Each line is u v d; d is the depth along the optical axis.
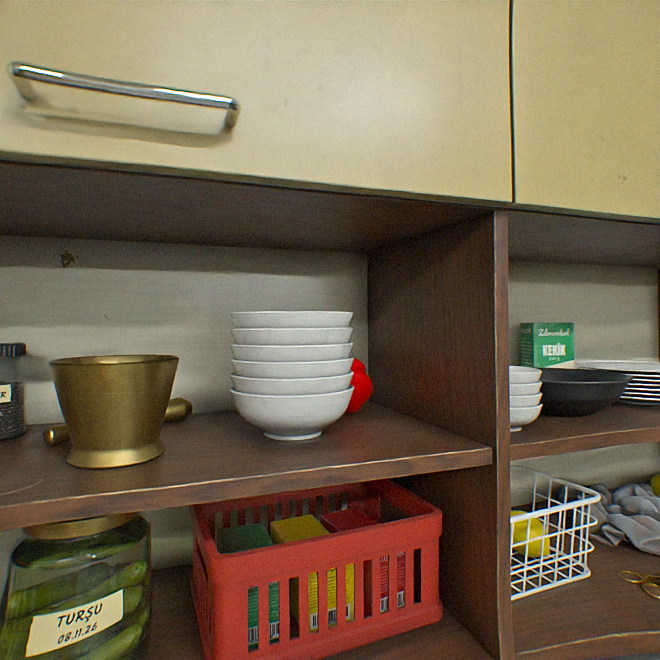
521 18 0.463
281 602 0.447
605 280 0.943
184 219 0.506
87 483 0.371
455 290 0.532
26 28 0.316
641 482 0.969
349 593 0.511
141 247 0.641
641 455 0.971
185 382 0.658
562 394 0.586
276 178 0.375
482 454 0.469
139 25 0.340
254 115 0.369
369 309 0.751
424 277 0.594
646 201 0.521
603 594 0.585
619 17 0.506
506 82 0.456
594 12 0.495
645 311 0.982
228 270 0.681
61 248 0.607
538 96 0.470
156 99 0.314
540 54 0.471
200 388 0.665
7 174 0.348
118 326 0.629
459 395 0.526
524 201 0.461
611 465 0.941
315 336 0.472
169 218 0.501
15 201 0.424
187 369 0.659
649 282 0.988
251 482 0.388
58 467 0.413
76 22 0.326
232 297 0.683
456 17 0.437
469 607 0.509
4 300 0.584
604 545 0.704
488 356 0.480
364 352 0.755
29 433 0.543
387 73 0.410
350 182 0.396
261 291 0.698
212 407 0.670
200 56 0.355
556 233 0.601
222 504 0.613
